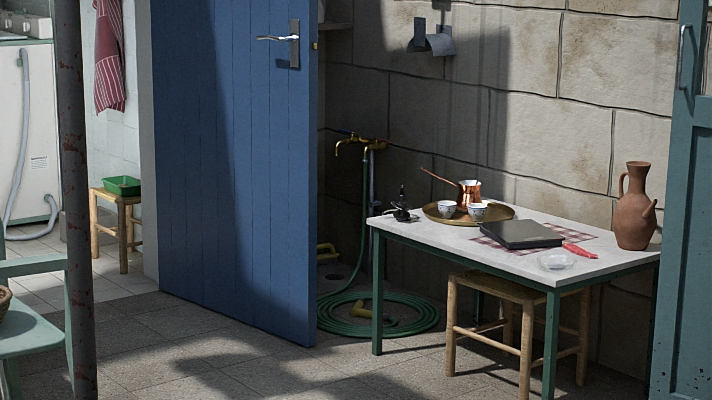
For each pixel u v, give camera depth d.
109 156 4.818
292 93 3.475
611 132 3.376
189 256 4.019
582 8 3.399
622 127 3.340
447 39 3.862
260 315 3.775
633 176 3.134
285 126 3.524
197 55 3.792
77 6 1.829
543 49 3.549
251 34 3.571
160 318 3.901
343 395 3.273
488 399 3.259
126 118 4.636
